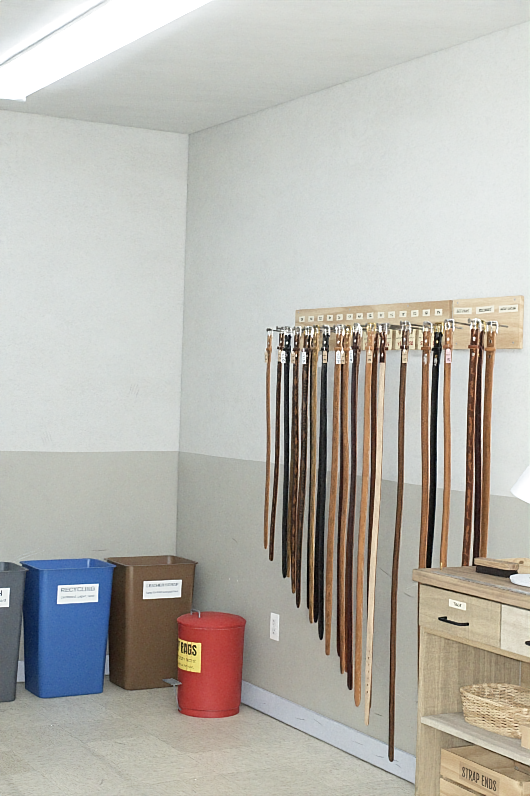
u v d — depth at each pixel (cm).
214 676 586.7
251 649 612.2
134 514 672.6
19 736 547.7
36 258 644.3
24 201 640.7
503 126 464.1
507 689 433.7
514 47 460.0
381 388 496.7
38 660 613.4
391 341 514.7
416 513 503.3
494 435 464.4
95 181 658.2
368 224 536.3
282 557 555.9
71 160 651.8
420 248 505.1
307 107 580.1
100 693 627.0
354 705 536.9
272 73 542.7
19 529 643.2
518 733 402.9
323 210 566.6
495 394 464.5
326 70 534.6
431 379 497.1
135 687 635.0
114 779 493.1
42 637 611.4
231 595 630.4
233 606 628.4
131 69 543.6
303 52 506.8
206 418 657.5
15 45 510.3
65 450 653.8
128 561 660.1
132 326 669.7
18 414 641.7
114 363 665.4
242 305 627.7
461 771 418.7
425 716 427.6
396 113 521.1
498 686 434.6
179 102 605.0
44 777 492.8
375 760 520.2
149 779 494.5
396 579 483.3
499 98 466.4
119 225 665.0
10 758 515.8
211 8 451.1
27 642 626.0
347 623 511.6
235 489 629.4
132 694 627.0
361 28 470.2
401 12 448.6
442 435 490.4
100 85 575.2
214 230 654.8
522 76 456.0
